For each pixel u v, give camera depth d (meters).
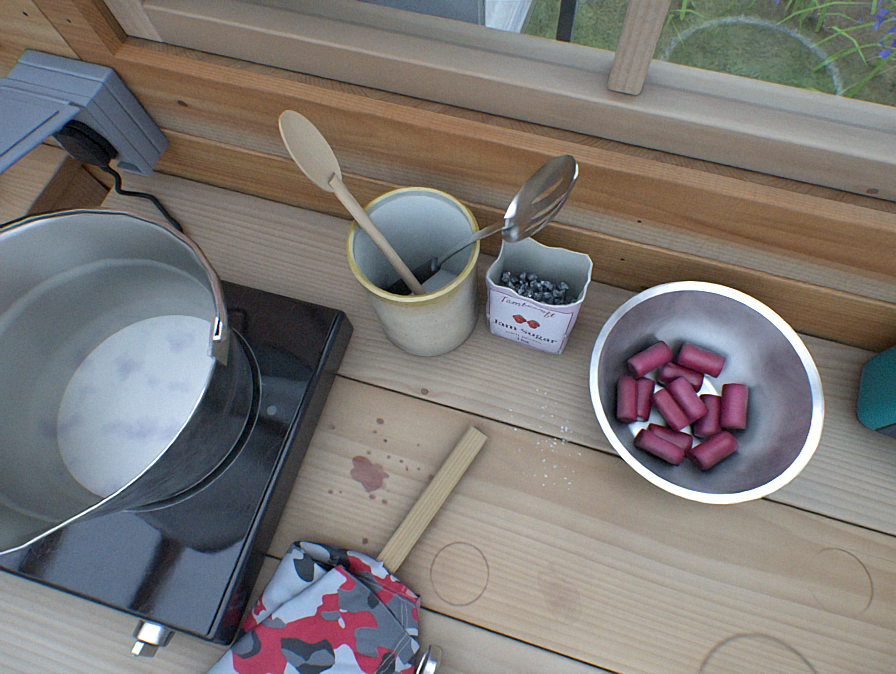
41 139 0.518
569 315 0.537
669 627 0.535
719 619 0.537
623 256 0.619
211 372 0.409
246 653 0.511
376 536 0.572
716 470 0.559
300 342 0.584
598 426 0.610
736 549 0.560
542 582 0.552
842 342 0.649
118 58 0.562
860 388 0.595
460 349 0.647
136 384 0.564
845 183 0.471
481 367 0.638
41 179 0.751
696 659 0.525
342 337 0.613
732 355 0.597
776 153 0.464
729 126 0.455
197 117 0.617
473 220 0.523
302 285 0.682
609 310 0.661
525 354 0.643
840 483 0.582
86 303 0.544
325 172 0.487
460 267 0.642
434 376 0.635
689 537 0.565
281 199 0.733
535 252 0.574
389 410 0.621
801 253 0.527
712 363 0.590
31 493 0.470
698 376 0.605
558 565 0.558
